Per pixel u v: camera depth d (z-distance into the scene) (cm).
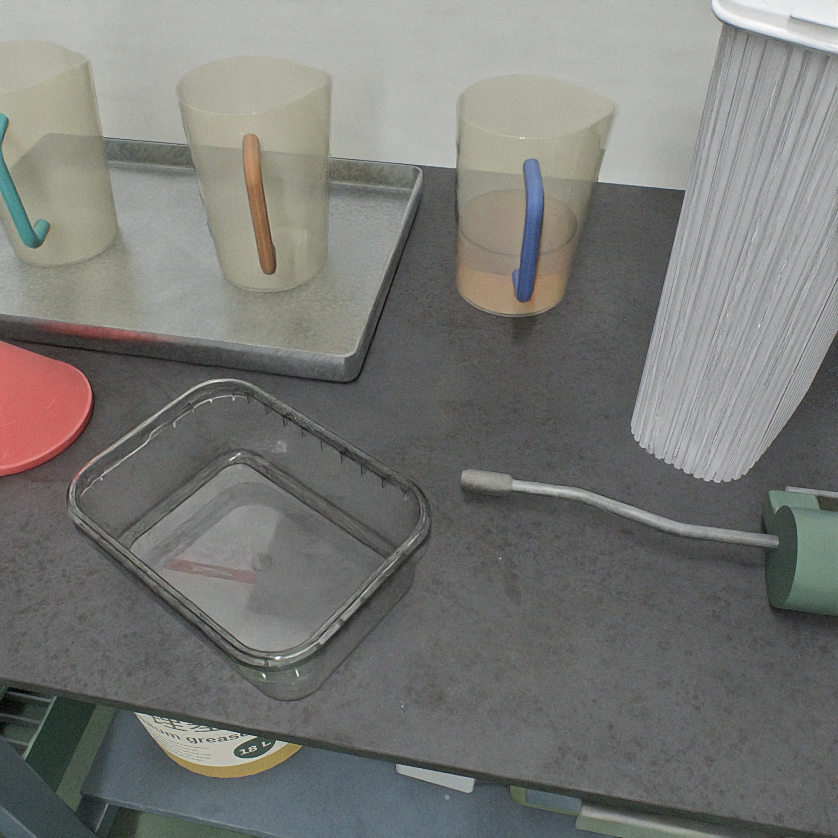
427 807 103.2
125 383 61.6
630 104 75.9
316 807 103.3
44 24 81.1
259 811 103.0
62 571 50.0
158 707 44.0
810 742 42.4
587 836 100.7
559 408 59.5
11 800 82.6
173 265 71.4
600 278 70.4
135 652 46.2
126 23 79.4
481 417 58.9
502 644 46.5
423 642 46.6
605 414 59.1
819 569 43.9
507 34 73.4
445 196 79.7
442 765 41.9
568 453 56.5
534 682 44.9
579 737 42.7
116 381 61.8
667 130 77.0
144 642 46.7
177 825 119.0
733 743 42.4
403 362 63.1
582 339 64.8
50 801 90.3
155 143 81.5
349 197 79.0
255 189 56.0
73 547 51.2
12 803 82.8
